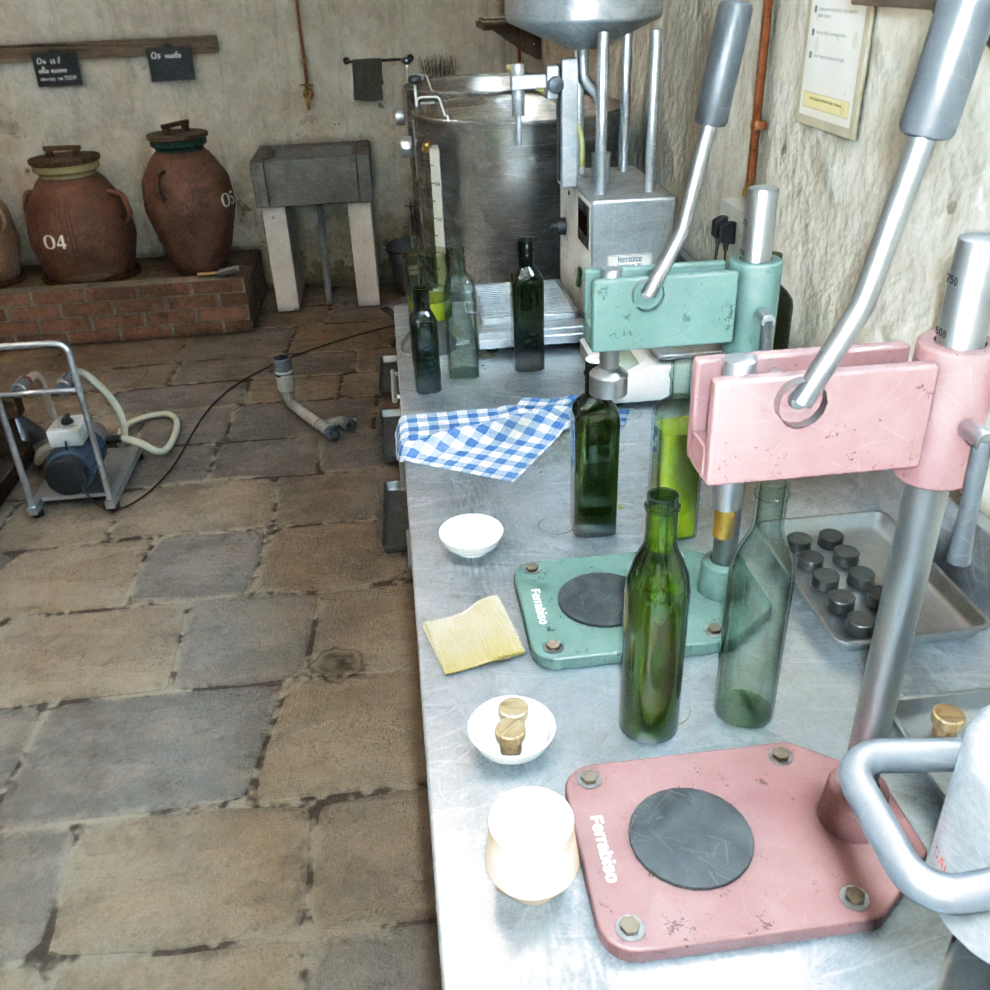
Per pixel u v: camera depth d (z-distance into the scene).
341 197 4.735
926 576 0.686
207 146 5.002
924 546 0.669
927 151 0.503
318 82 4.913
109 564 2.916
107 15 4.645
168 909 1.822
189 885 1.869
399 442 1.585
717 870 0.783
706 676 1.029
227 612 2.673
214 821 2.009
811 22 1.433
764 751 0.905
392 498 3.211
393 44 4.866
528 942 0.755
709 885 0.771
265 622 2.626
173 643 2.556
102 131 4.904
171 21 4.692
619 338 0.937
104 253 4.679
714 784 0.871
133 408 3.978
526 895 0.749
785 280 1.640
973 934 0.365
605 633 1.073
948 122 0.489
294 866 1.901
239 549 2.966
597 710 0.988
